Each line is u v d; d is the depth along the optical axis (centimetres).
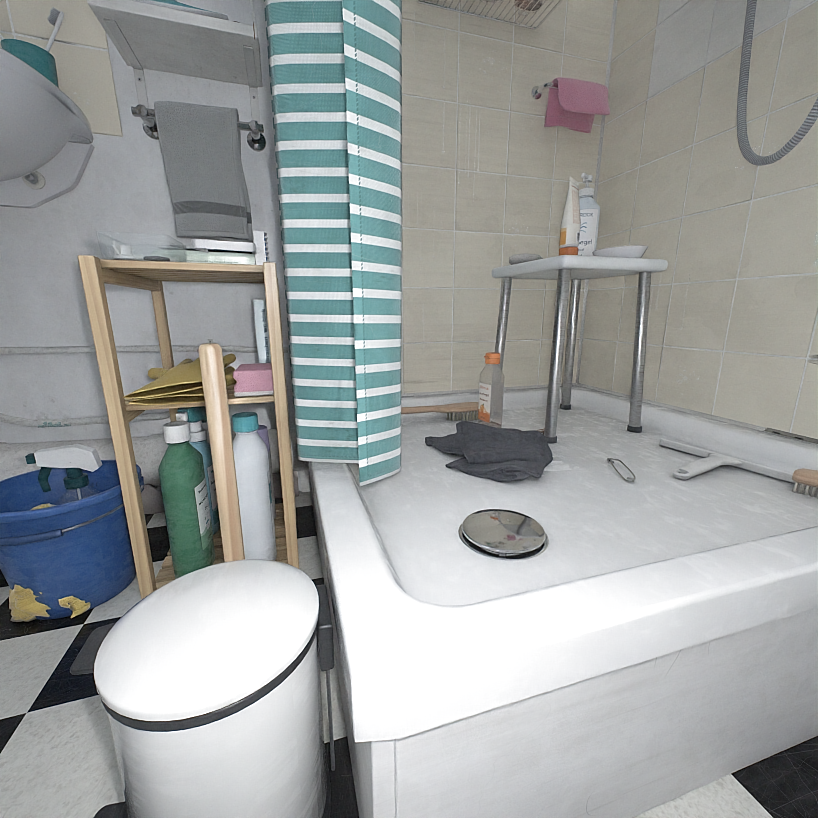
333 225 52.7
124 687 28.4
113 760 46.7
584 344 129.8
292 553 68.6
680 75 94.3
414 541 51.1
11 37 77.8
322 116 49.9
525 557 48.0
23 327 88.4
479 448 76.9
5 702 53.8
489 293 117.8
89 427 96.3
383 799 30.6
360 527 45.7
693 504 61.0
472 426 82.9
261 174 95.2
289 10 47.6
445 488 66.3
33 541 60.3
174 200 82.5
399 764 30.3
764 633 41.1
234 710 28.7
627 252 87.1
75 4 79.3
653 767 40.5
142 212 90.1
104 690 28.6
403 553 48.6
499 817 35.1
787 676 44.3
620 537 52.1
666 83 97.7
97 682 29.3
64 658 60.3
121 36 74.6
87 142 82.3
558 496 63.5
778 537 43.9
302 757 34.7
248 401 62.9
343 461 60.1
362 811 37.8
